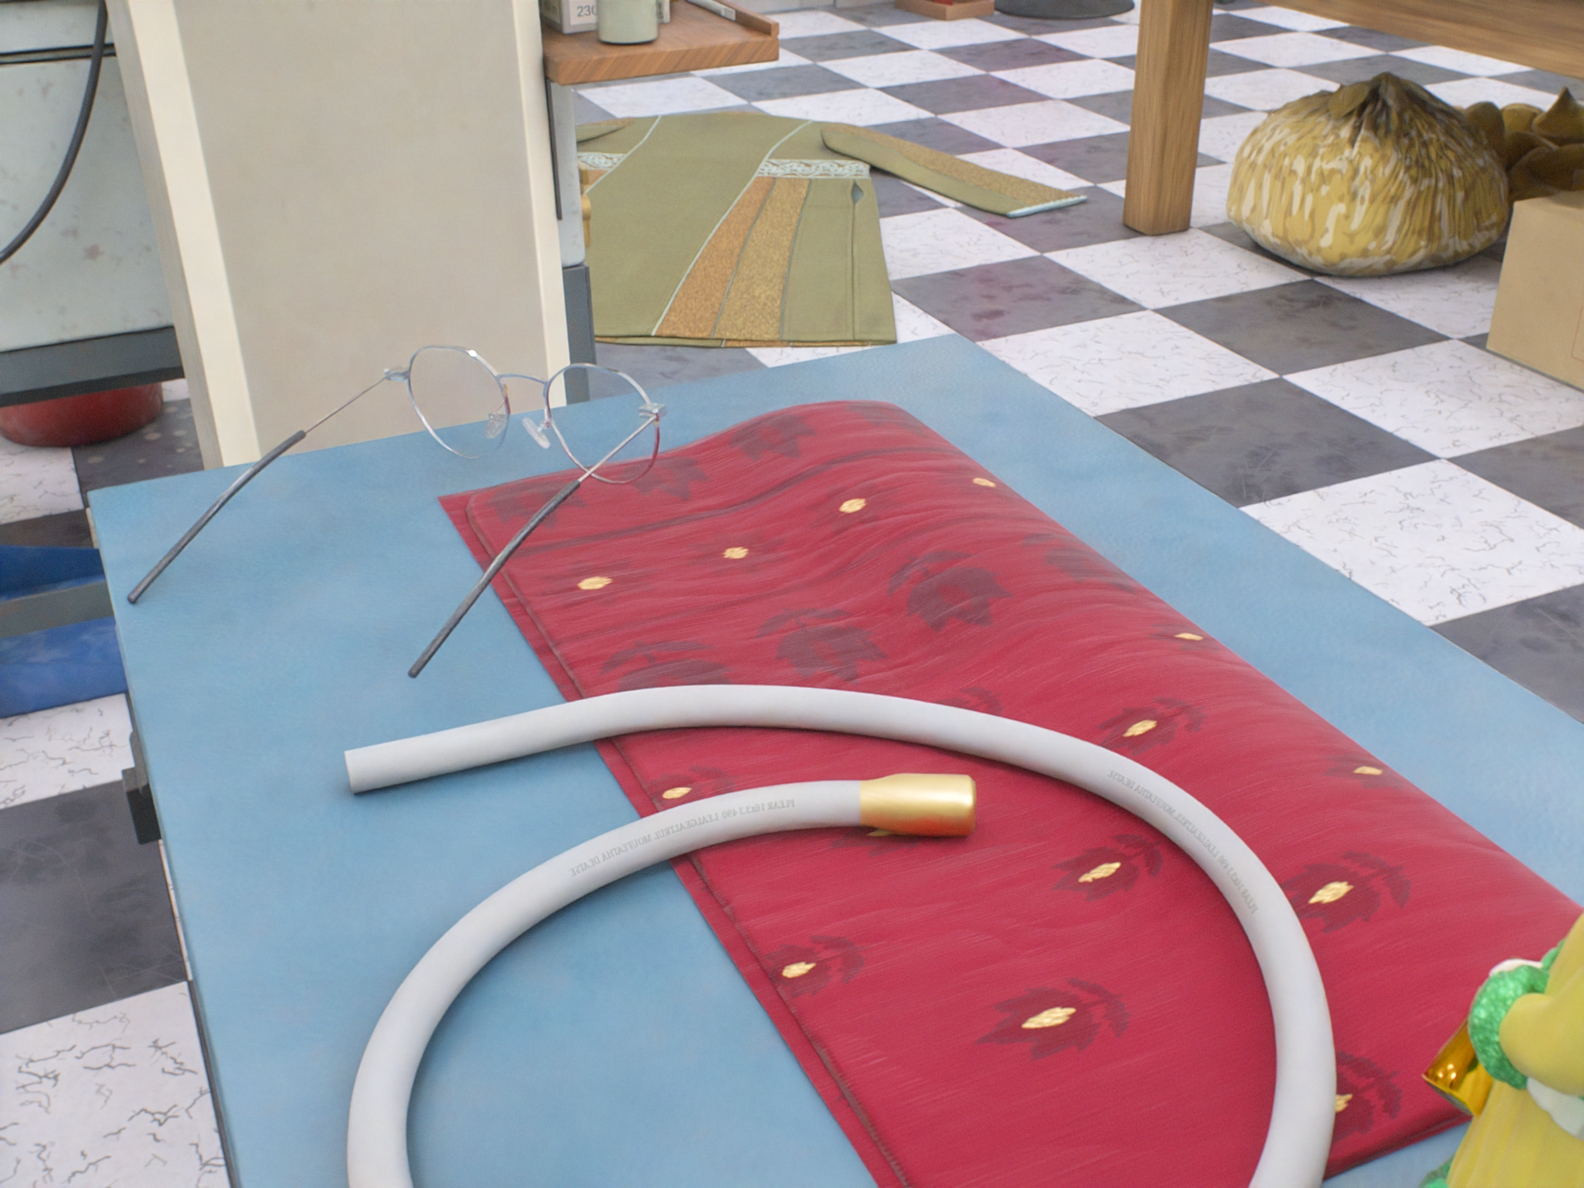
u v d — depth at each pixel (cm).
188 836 48.8
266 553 64.1
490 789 50.5
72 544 160.3
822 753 51.4
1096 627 55.3
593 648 57.0
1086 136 285.0
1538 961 41.7
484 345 104.2
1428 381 188.6
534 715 51.4
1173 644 54.8
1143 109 231.0
